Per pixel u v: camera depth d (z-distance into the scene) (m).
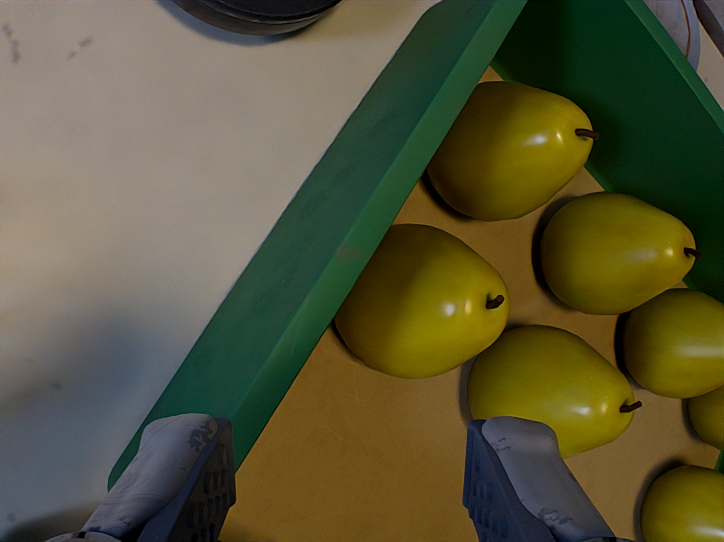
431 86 0.243
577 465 0.365
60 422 0.243
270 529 0.274
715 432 0.386
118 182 0.262
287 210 0.288
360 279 0.258
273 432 0.279
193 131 0.278
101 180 0.259
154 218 0.268
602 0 0.273
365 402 0.301
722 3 1.548
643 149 0.343
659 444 0.404
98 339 0.253
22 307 0.240
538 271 0.358
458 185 0.290
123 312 0.259
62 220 0.250
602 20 0.283
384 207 0.199
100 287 0.255
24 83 0.245
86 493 0.245
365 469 0.299
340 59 0.315
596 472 0.373
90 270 0.254
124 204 0.262
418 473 0.312
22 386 0.237
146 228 0.266
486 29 0.224
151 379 0.262
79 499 0.244
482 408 0.299
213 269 0.279
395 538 0.304
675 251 0.290
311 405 0.288
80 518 0.243
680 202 0.362
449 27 0.278
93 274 0.254
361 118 0.292
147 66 0.270
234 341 0.229
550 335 0.298
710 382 0.335
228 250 0.282
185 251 0.273
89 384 0.250
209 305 0.277
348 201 0.231
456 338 0.233
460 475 0.324
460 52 0.222
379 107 0.281
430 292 0.236
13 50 0.244
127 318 0.260
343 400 0.296
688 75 0.284
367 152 0.251
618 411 0.264
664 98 0.301
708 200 0.345
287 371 0.181
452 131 0.287
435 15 0.313
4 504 0.229
